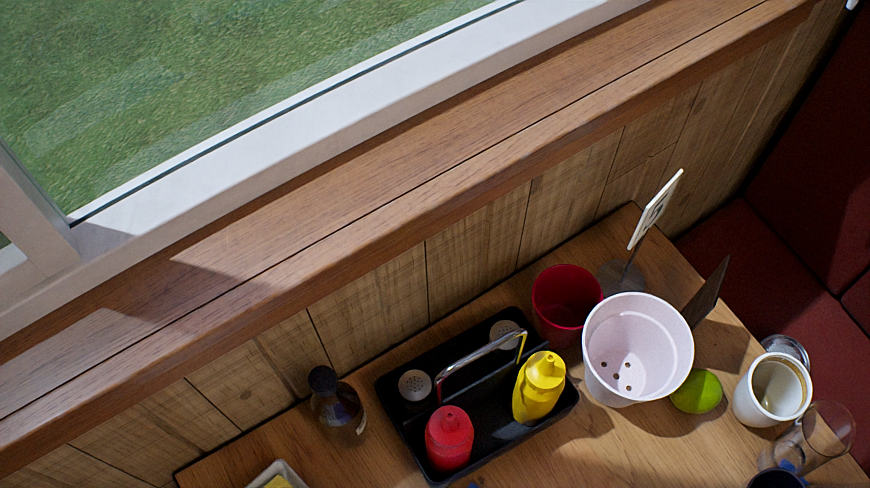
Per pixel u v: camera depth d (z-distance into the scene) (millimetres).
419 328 890
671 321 756
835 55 956
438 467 751
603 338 816
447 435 661
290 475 778
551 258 921
